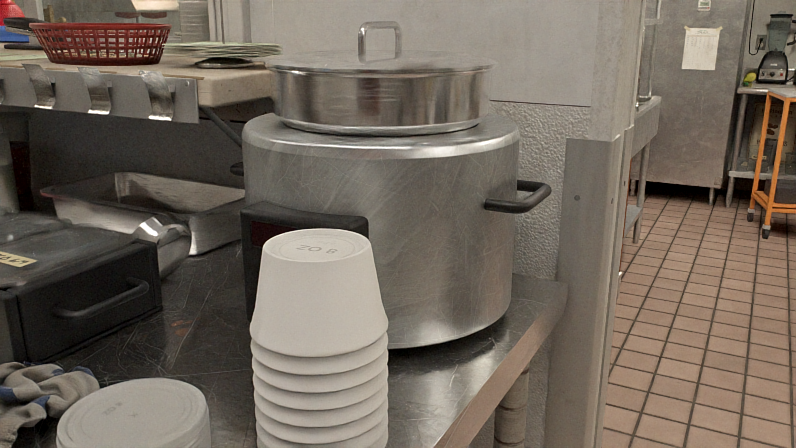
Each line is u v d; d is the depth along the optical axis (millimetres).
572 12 831
